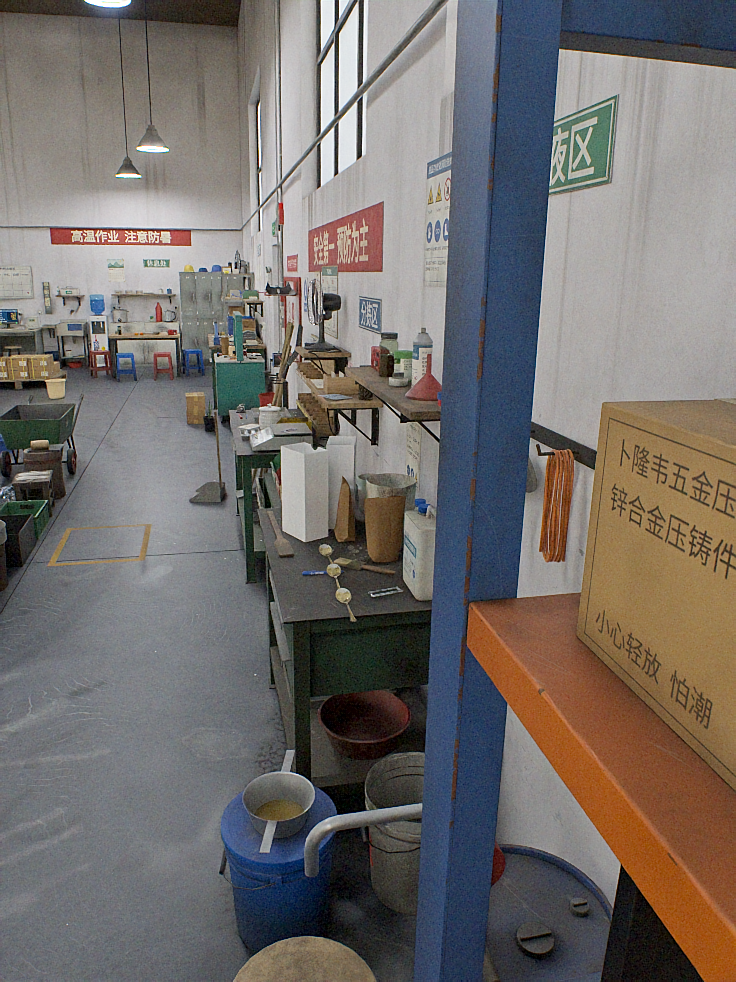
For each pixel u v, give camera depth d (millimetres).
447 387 580
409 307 2821
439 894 671
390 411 3200
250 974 1393
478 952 686
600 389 1472
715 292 1119
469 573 560
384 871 2054
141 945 1951
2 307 13466
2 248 13176
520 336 513
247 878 1838
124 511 5548
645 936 568
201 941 1969
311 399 5270
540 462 1761
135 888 2139
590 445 1523
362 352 3715
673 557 397
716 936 288
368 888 2158
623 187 1349
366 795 2048
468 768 616
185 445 7687
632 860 349
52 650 3494
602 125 1398
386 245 3124
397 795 2252
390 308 3111
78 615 3858
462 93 513
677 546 393
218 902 2098
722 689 362
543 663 476
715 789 358
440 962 679
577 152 1498
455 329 555
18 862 2220
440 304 2448
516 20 451
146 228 13554
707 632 372
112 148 13093
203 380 12318
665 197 1227
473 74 491
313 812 1968
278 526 2819
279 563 2490
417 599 2220
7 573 4374
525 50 457
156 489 6121
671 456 395
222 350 9236
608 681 455
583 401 1542
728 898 293
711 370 1139
